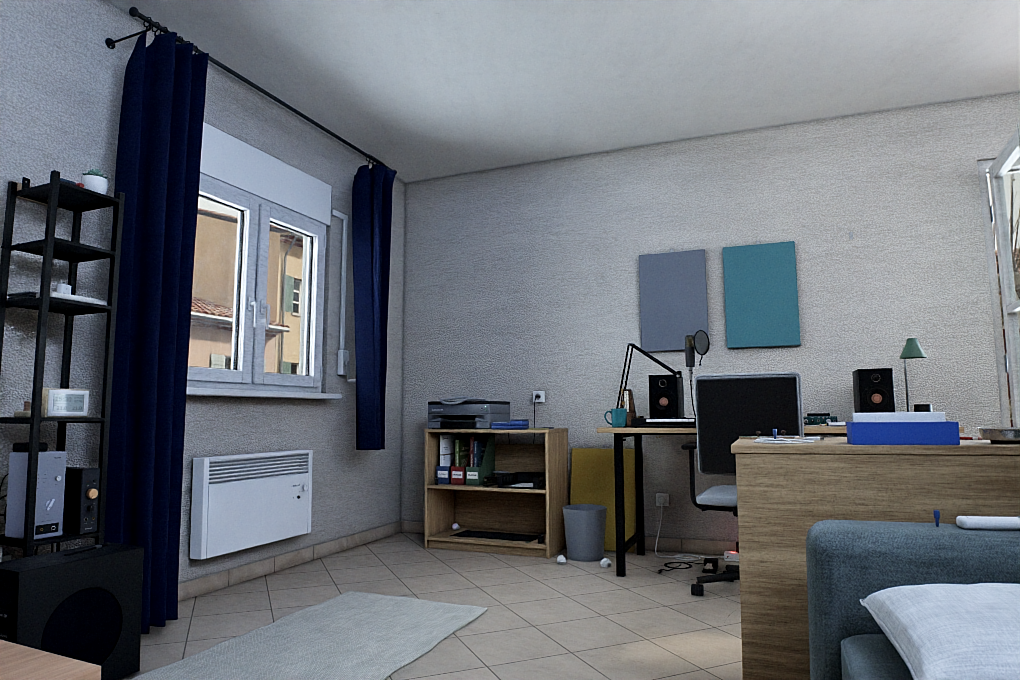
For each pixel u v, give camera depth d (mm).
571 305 4184
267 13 2701
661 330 3914
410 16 2742
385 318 3879
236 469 3092
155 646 2224
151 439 2319
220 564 3010
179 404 2490
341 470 3904
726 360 3787
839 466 1440
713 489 2919
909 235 3488
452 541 3859
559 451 3882
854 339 3540
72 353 2407
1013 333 3212
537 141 4046
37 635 1693
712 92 3415
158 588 2341
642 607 2698
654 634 2363
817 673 1168
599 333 4095
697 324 3837
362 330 3795
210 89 3089
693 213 3949
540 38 2915
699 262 3867
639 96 3463
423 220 4675
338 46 2963
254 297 3321
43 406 2034
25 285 2256
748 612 1479
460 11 2710
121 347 2341
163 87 2472
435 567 3434
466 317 4462
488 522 4185
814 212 3686
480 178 4534
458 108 3596
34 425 1956
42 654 953
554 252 4267
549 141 4047
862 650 1024
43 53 2339
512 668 2057
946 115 3474
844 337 3561
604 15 2742
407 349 4613
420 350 4572
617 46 2981
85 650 1815
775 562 1469
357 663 2087
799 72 3199
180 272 2542
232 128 3214
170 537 2436
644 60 3102
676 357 3899
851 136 3651
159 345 2442
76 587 1803
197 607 2691
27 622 1671
